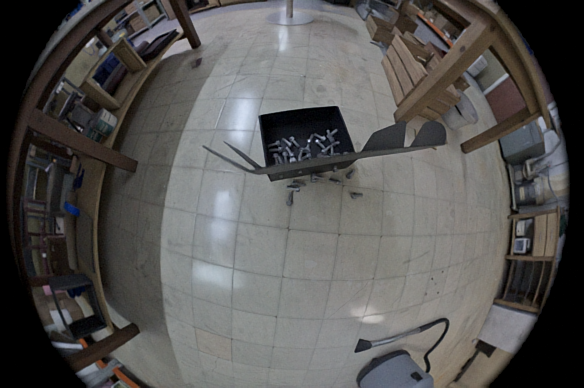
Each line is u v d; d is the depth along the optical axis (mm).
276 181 632
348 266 573
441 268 552
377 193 625
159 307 515
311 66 752
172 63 801
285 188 627
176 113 699
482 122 769
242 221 604
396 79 654
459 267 543
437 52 507
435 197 622
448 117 654
